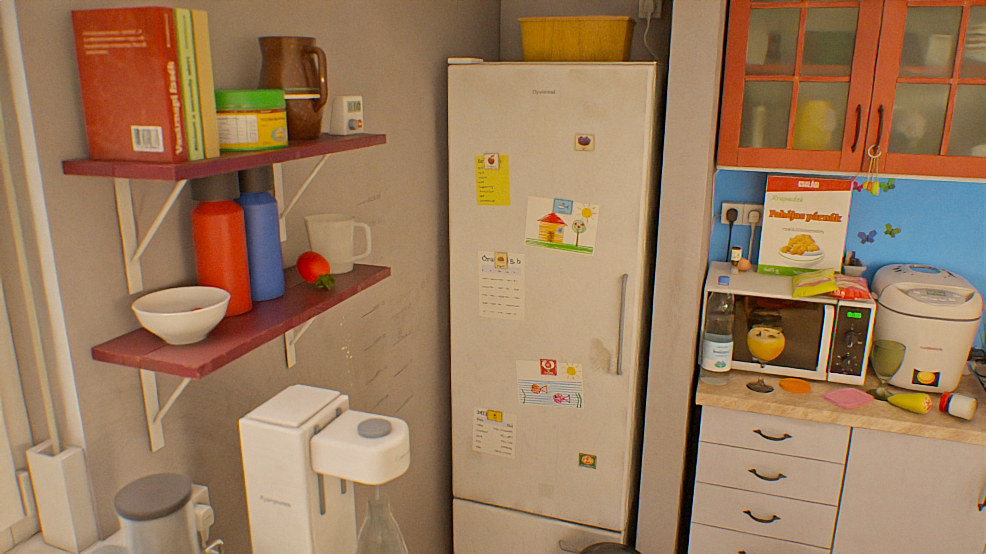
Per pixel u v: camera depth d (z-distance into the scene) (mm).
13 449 1064
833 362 2087
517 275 2110
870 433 1940
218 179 1124
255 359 1426
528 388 2193
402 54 1897
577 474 2210
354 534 1171
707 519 2171
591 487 2205
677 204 1923
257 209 1222
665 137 1890
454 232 2145
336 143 1255
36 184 952
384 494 2047
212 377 1310
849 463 1980
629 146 1903
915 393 2057
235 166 1011
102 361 1038
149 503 857
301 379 1589
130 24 900
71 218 997
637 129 1885
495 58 2579
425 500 2346
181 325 1021
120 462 1121
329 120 1597
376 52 1765
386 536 2086
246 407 1412
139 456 1158
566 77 1914
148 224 1132
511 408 2231
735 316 2162
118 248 1080
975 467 1867
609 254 1998
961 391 2070
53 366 1034
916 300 1998
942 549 1950
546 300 2098
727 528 2156
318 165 1382
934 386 2025
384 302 1936
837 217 2196
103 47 924
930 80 1895
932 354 2006
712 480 2133
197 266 1168
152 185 1132
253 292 1258
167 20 899
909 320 2005
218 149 1011
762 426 2039
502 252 2107
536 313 2120
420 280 2145
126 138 949
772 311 2121
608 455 2157
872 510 1991
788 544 2102
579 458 2190
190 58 943
